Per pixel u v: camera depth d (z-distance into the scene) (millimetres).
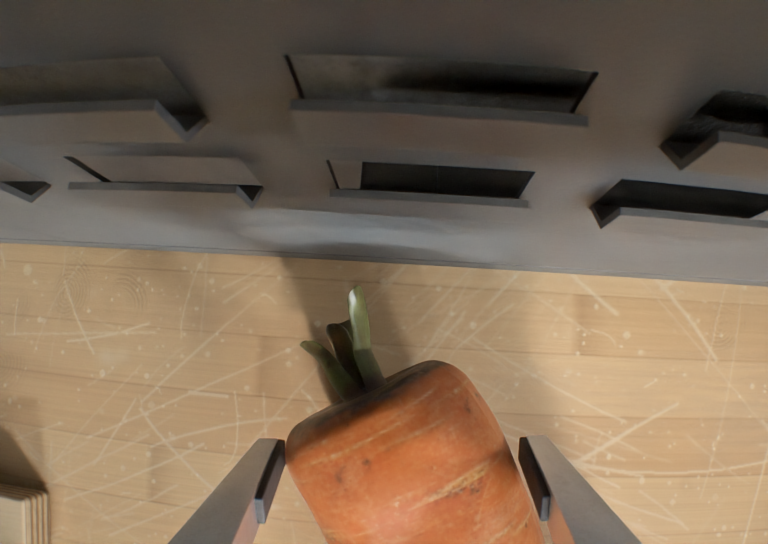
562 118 68
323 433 151
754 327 202
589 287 207
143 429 208
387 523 144
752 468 195
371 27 61
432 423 148
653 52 59
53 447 208
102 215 160
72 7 56
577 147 90
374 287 211
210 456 206
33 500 194
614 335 205
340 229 162
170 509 203
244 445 206
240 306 212
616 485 197
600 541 116
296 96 79
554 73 225
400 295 210
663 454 198
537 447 162
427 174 252
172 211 151
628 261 177
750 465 195
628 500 196
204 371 210
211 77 74
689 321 204
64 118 73
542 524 197
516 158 97
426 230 156
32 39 63
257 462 158
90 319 215
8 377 213
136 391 210
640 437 199
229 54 68
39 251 220
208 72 73
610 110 75
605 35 57
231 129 92
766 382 199
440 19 58
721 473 195
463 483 146
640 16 53
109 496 205
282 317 211
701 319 204
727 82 63
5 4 55
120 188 110
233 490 143
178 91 264
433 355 207
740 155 70
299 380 208
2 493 191
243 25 61
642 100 71
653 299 206
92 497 205
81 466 207
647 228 112
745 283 198
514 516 151
